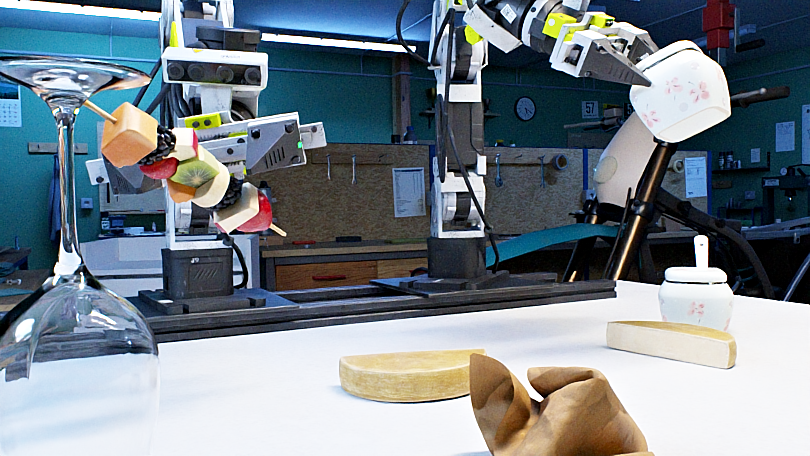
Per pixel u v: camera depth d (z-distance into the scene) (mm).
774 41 6550
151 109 742
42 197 5665
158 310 876
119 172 534
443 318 989
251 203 540
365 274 3405
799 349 743
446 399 578
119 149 467
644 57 764
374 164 4038
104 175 575
